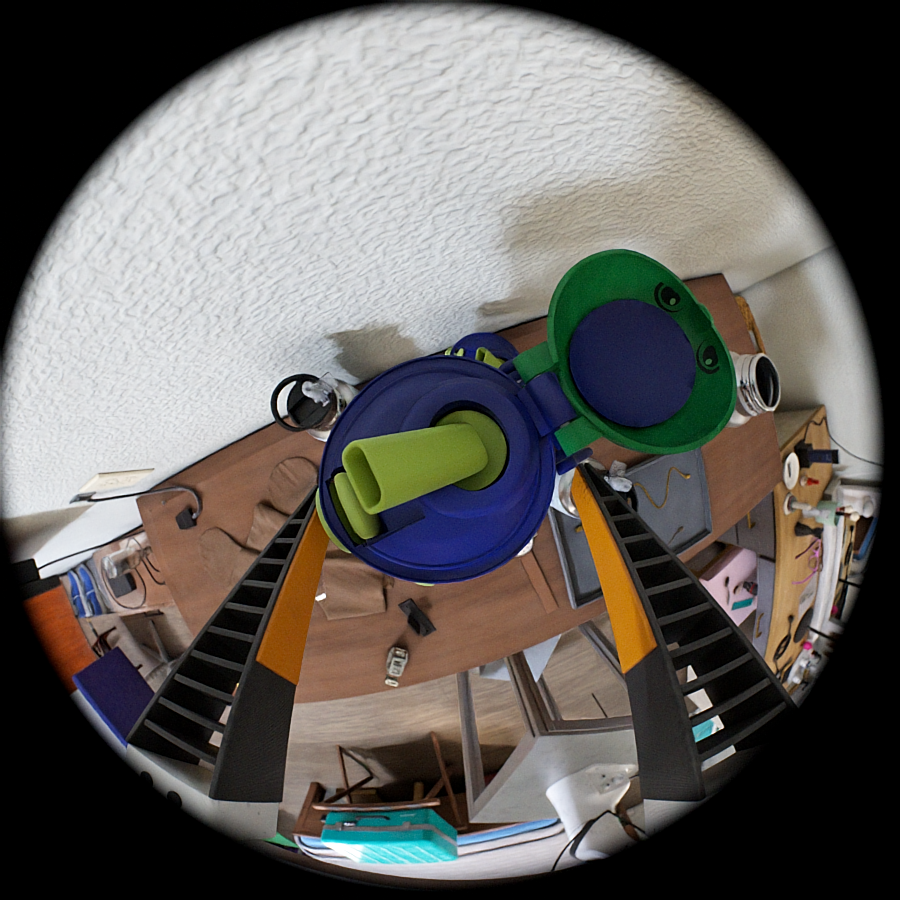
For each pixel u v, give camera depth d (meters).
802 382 0.647
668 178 0.146
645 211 0.197
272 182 0.092
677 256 0.326
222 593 0.452
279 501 0.448
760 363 0.188
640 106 0.078
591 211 0.190
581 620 0.454
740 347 0.454
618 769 0.419
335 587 0.441
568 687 1.318
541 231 0.209
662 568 0.067
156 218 0.073
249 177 0.083
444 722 1.316
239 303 0.162
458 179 0.132
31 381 0.079
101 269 0.072
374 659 0.453
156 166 0.051
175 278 0.111
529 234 0.210
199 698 0.053
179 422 0.278
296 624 0.076
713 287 0.454
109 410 0.171
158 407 0.222
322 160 0.092
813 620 0.547
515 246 0.224
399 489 0.064
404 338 0.353
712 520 0.455
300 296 0.189
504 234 0.202
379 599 0.442
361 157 0.098
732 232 0.253
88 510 0.352
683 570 0.061
